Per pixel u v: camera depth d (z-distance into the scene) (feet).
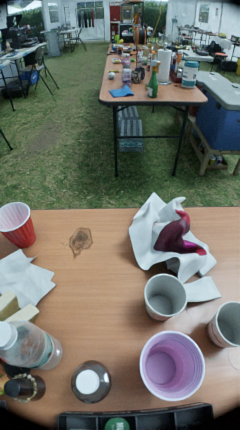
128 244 1.787
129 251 1.739
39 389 1.009
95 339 1.285
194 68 4.430
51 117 9.408
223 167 6.403
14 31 10.738
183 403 1.016
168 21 26.493
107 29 27.394
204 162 5.873
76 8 24.461
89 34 27.839
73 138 7.872
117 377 1.132
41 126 8.775
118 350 1.238
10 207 1.693
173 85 4.927
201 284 1.496
